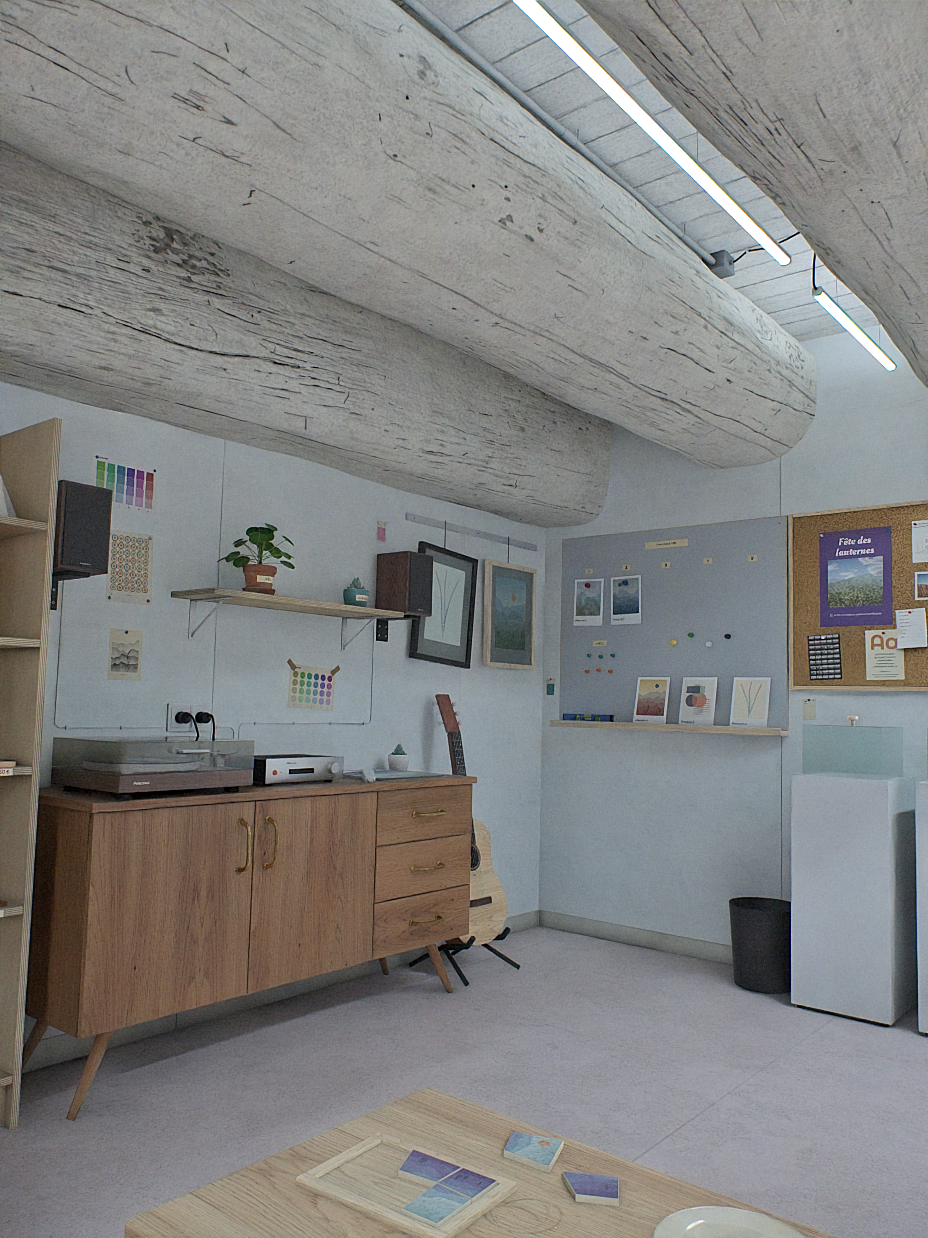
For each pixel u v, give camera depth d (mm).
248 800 2563
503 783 4138
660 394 3007
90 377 2484
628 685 4095
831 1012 3140
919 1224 1863
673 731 3866
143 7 1509
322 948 2763
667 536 4035
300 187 1863
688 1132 2243
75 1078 2466
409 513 3709
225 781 2518
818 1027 3014
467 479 3586
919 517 3402
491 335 2510
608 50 2112
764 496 3791
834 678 3543
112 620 2733
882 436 3521
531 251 2275
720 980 3510
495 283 2295
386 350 3163
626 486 4197
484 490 3711
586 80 2214
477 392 3531
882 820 3074
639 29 1332
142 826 2328
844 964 3113
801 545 3664
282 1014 3007
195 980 2430
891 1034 2966
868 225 1855
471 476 3583
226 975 2503
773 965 3361
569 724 4184
